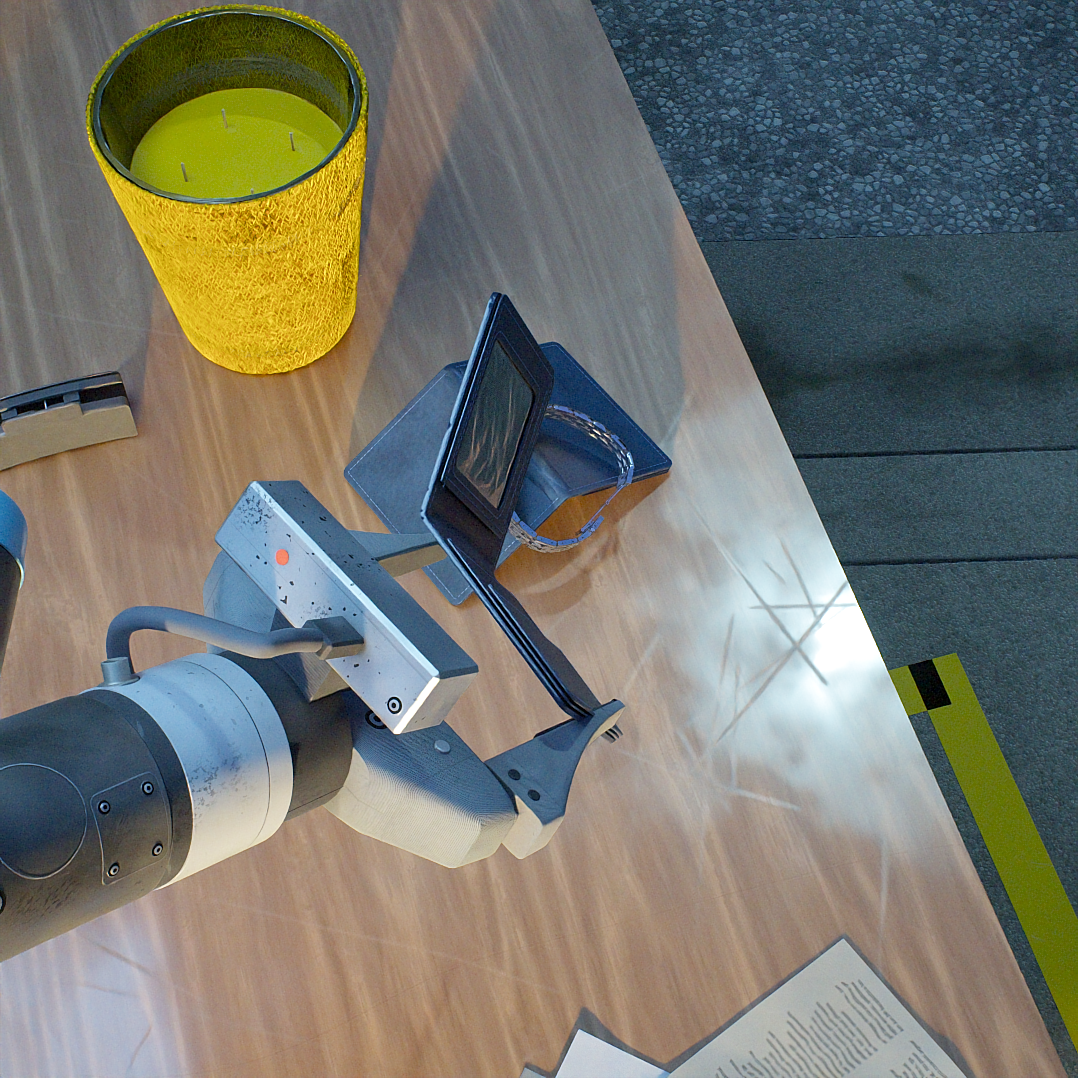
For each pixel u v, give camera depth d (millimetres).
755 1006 920
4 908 495
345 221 1031
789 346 2015
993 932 939
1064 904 1686
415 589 1044
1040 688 1800
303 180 972
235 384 1118
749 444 1094
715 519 1068
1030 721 1782
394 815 606
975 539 1888
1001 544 1884
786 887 952
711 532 1063
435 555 726
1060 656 1818
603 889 952
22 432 1061
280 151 1049
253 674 584
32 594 1044
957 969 930
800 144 2168
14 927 501
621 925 942
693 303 1149
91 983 928
